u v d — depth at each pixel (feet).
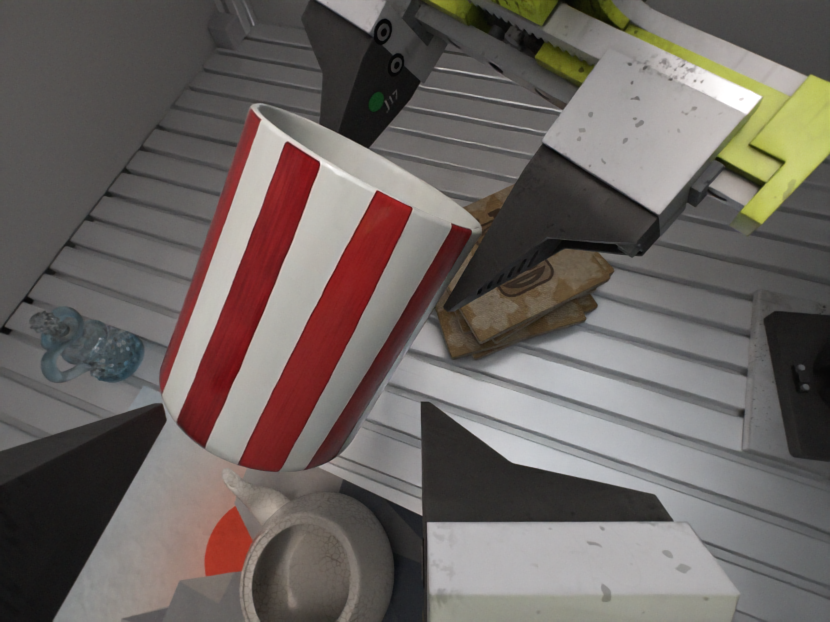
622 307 1.637
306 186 0.359
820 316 1.468
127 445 0.367
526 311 1.445
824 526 1.301
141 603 1.375
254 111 0.393
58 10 1.717
